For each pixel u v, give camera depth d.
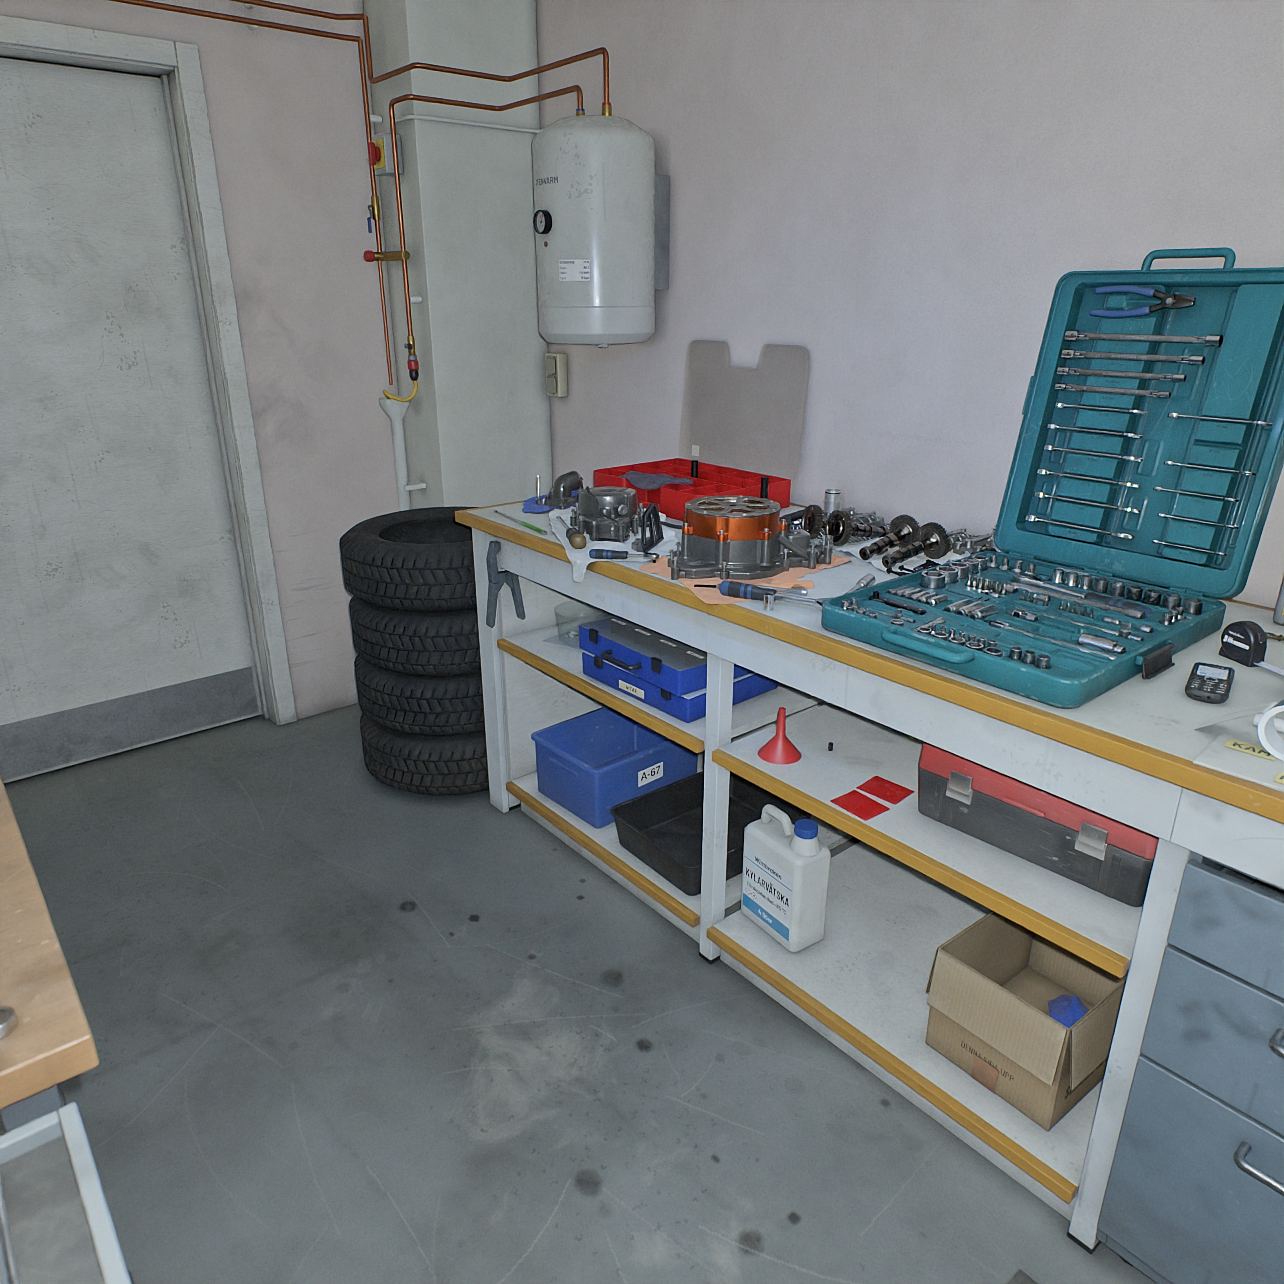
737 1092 1.768
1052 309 1.786
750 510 1.878
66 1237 0.603
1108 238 1.756
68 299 2.635
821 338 2.323
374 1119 1.711
